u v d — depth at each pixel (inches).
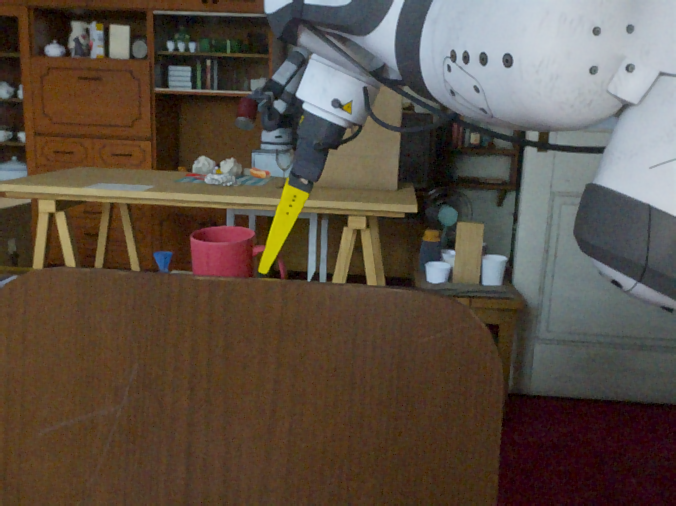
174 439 27.14
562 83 13.74
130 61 146.51
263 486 26.92
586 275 96.54
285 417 26.76
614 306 97.14
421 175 147.05
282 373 26.71
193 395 27.02
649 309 96.79
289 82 110.14
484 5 14.83
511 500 73.51
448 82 16.75
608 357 98.62
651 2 13.61
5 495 27.78
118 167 151.78
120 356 27.21
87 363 27.32
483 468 26.21
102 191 89.49
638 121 13.72
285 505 26.87
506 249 165.82
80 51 150.95
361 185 101.56
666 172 12.98
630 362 98.50
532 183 94.28
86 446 27.44
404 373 26.33
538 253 96.27
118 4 144.19
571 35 13.34
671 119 13.03
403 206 86.45
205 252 31.36
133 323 27.12
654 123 13.32
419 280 96.81
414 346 26.27
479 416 26.16
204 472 27.09
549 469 80.30
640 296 14.26
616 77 13.70
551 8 13.38
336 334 26.49
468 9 15.37
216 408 26.97
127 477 27.35
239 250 31.55
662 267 13.09
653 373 98.55
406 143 145.88
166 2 143.24
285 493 26.86
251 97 103.06
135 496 27.35
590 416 95.03
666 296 13.67
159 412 27.16
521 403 98.40
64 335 27.36
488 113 16.10
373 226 111.28
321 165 29.36
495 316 89.27
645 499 74.76
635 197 13.41
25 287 27.43
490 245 165.95
